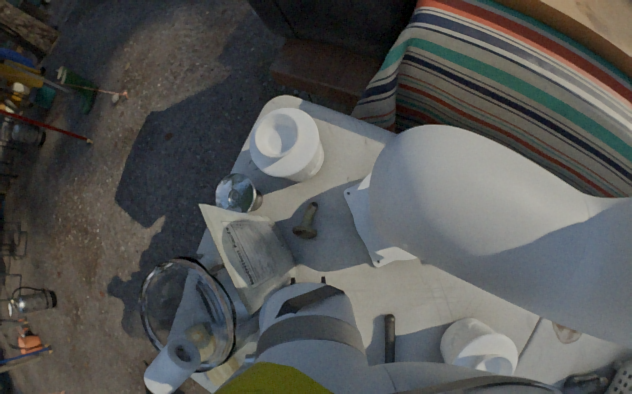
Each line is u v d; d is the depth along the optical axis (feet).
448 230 0.335
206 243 1.422
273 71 2.146
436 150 0.338
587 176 1.017
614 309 0.197
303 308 0.570
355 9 1.403
